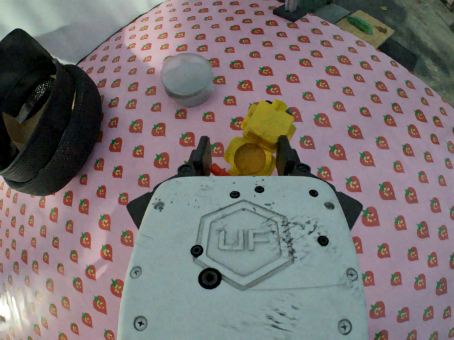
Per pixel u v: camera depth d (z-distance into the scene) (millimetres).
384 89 287
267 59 333
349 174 243
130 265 68
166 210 90
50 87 338
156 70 354
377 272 191
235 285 61
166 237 78
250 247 72
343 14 1758
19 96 269
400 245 198
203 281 61
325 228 78
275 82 311
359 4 1860
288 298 55
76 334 188
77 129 236
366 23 1459
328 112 280
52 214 267
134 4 432
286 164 141
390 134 256
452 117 252
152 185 267
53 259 237
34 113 330
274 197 93
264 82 313
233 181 104
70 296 213
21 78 255
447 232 188
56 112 210
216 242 76
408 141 248
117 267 228
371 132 261
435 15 1811
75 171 256
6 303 202
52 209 270
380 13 1775
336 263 64
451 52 1475
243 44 355
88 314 202
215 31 382
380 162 243
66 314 201
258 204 90
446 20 1769
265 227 80
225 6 423
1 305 199
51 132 205
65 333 188
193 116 302
